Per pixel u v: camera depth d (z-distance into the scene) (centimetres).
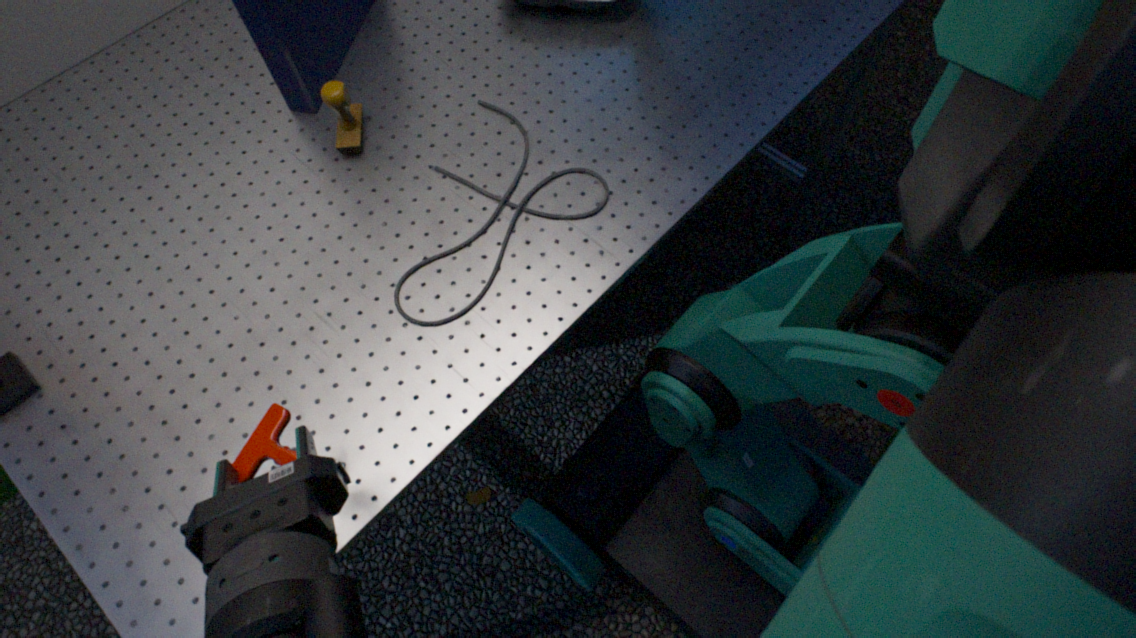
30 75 92.8
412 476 68.2
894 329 49.7
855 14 99.1
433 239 81.6
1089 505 11.9
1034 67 23.5
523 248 80.8
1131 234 12.3
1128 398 11.7
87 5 92.7
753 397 75.9
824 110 185.7
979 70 25.7
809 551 103.4
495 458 141.5
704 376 78.5
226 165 87.4
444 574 131.0
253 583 42.6
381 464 68.8
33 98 93.3
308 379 73.3
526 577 130.5
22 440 70.5
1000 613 12.6
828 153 138.1
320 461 53.3
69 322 76.9
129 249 81.5
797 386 61.7
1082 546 11.9
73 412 71.9
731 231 167.5
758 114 90.3
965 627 13.1
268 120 90.9
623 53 96.3
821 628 15.8
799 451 107.3
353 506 66.9
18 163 87.9
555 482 120.0
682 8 100.3
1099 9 11.9
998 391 13.7
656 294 159.4
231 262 80.4
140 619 62.4
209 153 88.3
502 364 73.8
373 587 130.1
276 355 74.7
